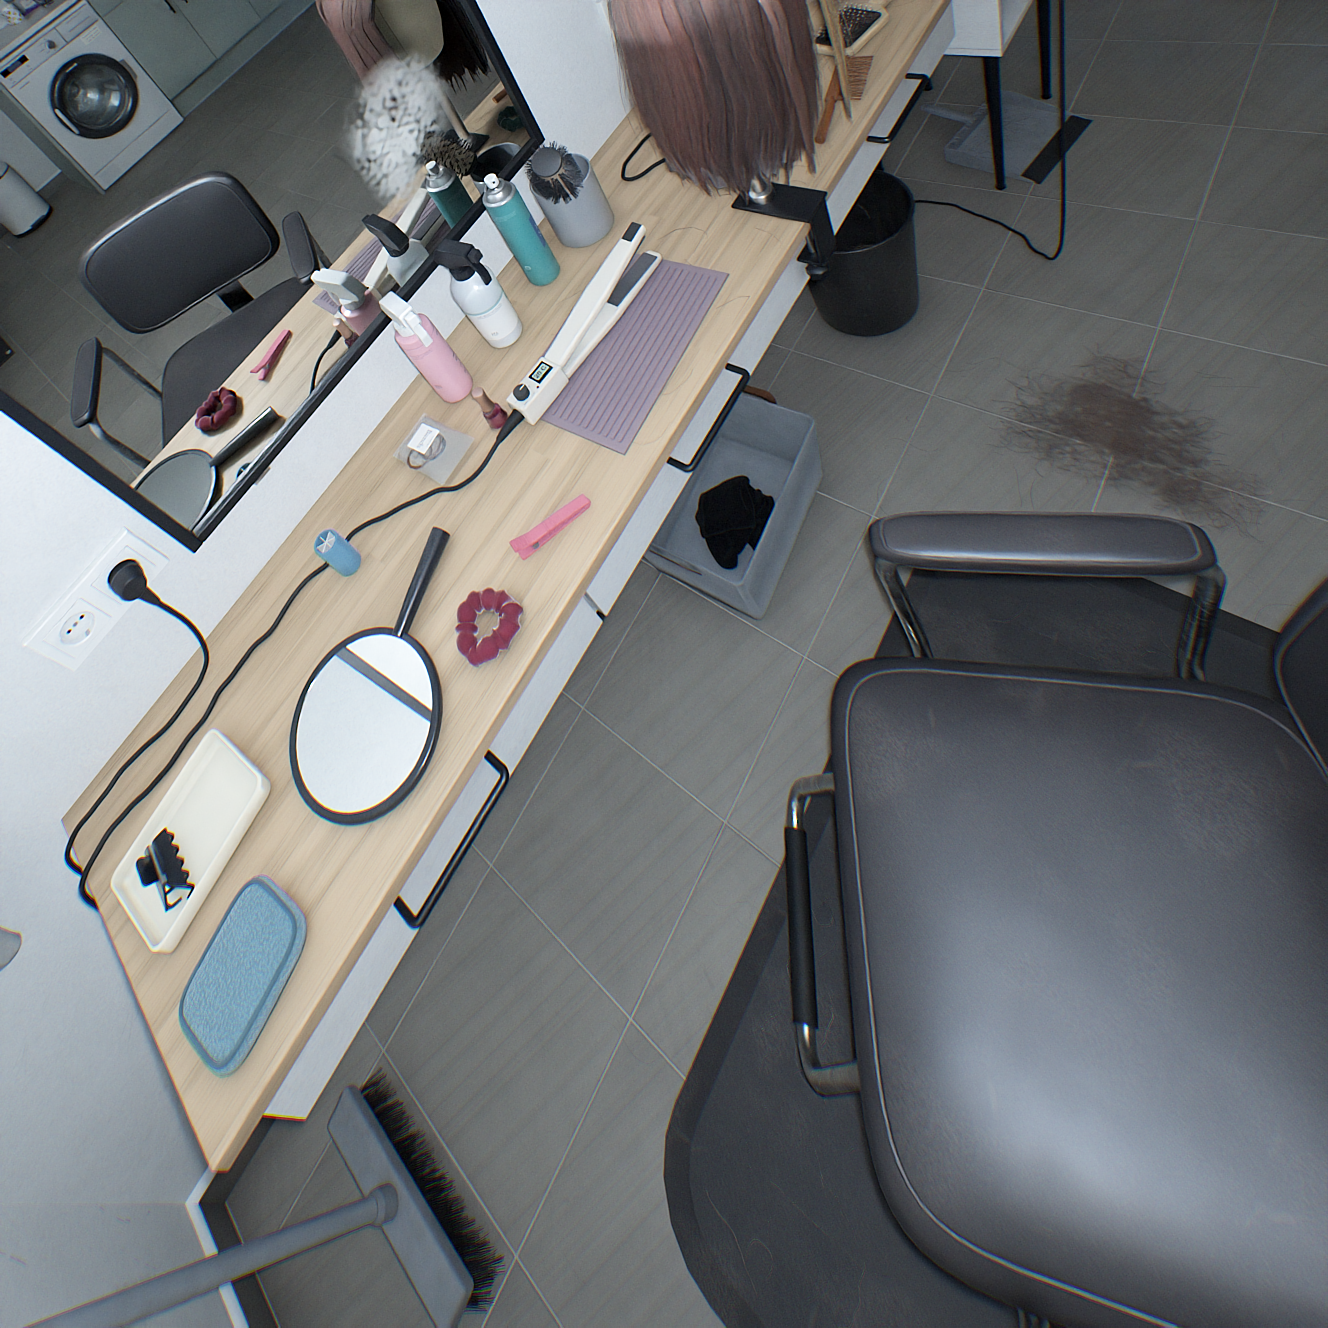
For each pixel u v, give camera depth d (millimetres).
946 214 1981
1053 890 801
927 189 2058
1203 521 1343
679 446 1078
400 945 867
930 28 1309
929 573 1457
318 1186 1248
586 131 1423
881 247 1639
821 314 1909
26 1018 1004
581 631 997
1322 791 775
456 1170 1194
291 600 1054
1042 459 1512
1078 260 1752
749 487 1660
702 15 897
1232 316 1542
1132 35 2117
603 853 1384
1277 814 773
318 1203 1235
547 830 1444
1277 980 707
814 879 1239
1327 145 1691
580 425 1049
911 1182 722
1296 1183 638
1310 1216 626
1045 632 1326
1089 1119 699
